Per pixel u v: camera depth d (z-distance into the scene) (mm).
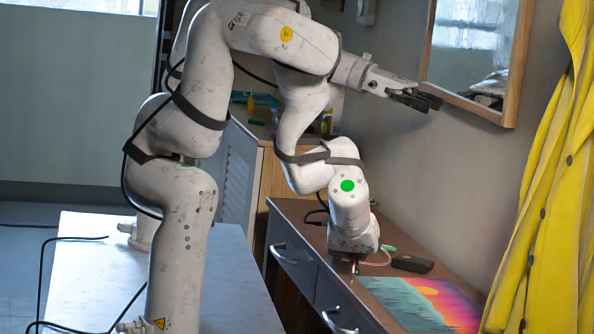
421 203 2666
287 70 1921
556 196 1727
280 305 3155
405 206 2766
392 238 2639
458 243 2444
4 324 3963
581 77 1732
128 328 1872
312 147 3072
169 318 1845
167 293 1837
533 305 1748
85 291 2115
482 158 2352
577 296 1752
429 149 2639
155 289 1845
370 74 2468
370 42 3100
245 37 1796
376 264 2388
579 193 1731
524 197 1838
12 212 5413
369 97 3080
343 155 2041
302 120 1973
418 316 2086
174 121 1811
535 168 1818
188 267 1833
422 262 2379
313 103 1959
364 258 2411
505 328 1829
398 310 2109
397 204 2821
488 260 2293
